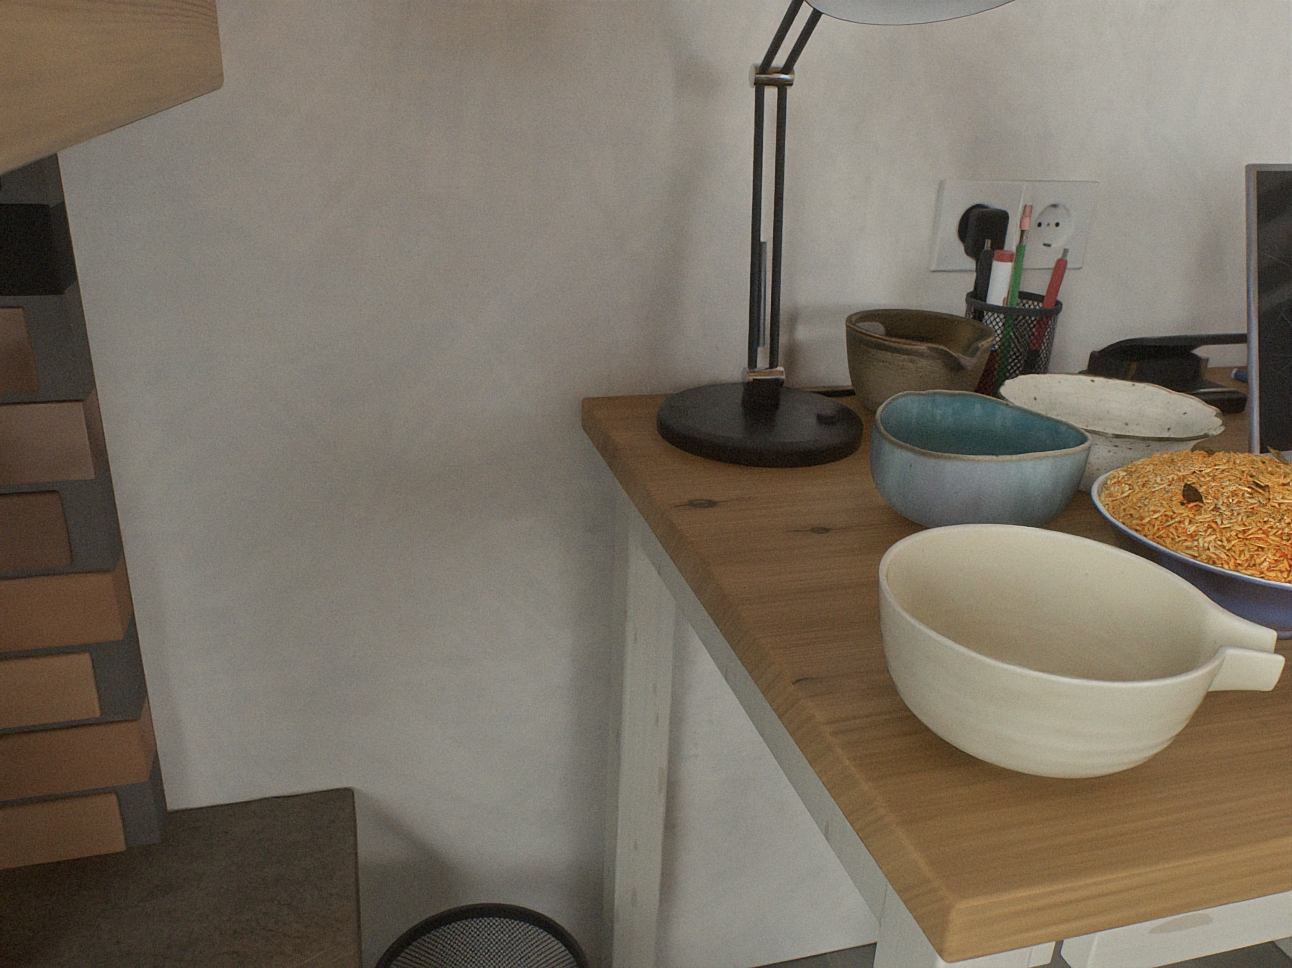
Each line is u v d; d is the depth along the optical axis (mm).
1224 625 442
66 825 895
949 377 838
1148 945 470
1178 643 464
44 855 901
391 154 809
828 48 869
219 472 867
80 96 313
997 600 525
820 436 795
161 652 914
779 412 835
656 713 995
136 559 876
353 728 995
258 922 852
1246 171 750
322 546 916
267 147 784
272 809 979
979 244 939
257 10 748
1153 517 563
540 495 954
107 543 819
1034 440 705
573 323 900
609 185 863
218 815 969
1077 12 916
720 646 727
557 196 855
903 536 673
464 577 965
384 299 850
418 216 832
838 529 680
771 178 899
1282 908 487
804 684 508
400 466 908
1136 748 409
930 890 392
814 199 916
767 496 727
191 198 783
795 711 505
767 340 956
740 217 904
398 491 916
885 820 423
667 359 937
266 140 782
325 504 903
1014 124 940
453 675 1002
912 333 938
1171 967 1298
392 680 986
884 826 424
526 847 1107
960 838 410
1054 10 909
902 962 480
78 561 818
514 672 1019
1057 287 903
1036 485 620
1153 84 962
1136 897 401
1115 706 393
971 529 518
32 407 761
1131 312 1053
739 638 574
